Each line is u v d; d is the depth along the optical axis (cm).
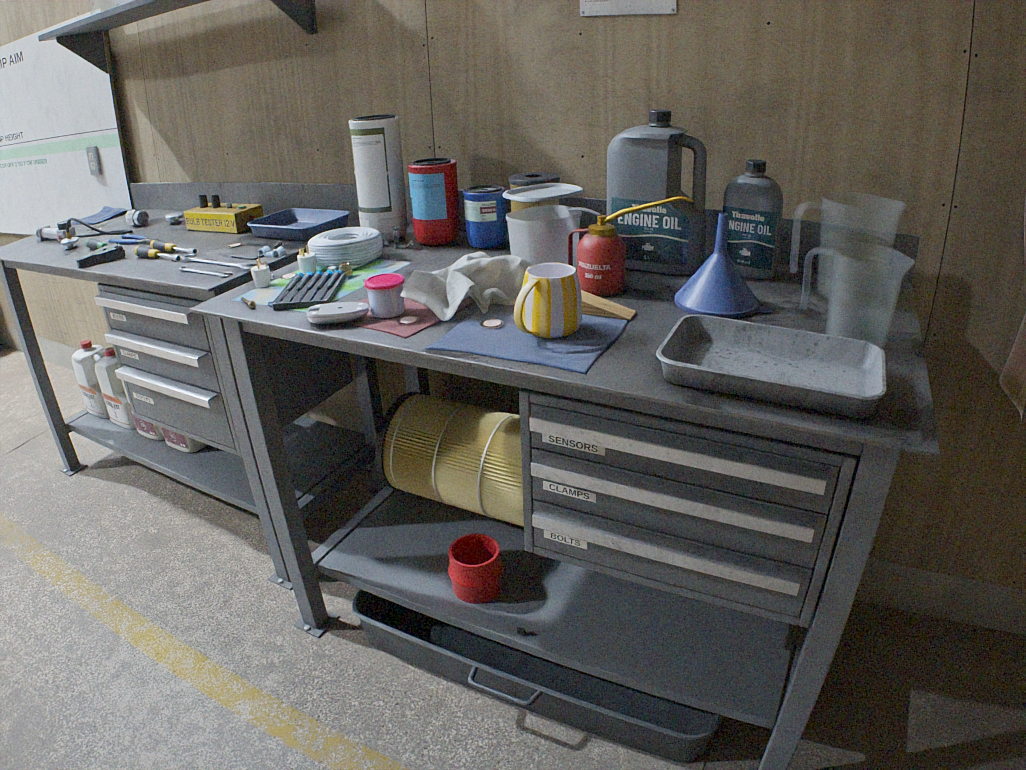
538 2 140.1
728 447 91.4
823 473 84.7
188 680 150.2
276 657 158.5
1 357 339.8
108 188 232.9
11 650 152.6
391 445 173.9
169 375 166.9
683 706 143.1
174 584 181.1
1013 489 136.1
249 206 183.7
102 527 203.8
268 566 189.2
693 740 124.5
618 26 135.1
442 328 111.2
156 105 207.7
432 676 154.1
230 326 129.2
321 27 166.9
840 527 90.9
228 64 186.2
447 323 113.1
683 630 140.7
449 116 162.4
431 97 162.7
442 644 162.8
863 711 136.3
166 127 209.8
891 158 121.9
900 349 99.2
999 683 136.2
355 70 168.3
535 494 111.6
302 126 183.8
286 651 160.5
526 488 111.9
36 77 228.8
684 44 130.8
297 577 159.2
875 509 84.7
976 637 150.4
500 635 142.0
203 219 183.5
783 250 137.5
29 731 130.5
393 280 114.8
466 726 141.2
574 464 103.7
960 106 111.1
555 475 103.4
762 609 100.8
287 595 178.6
